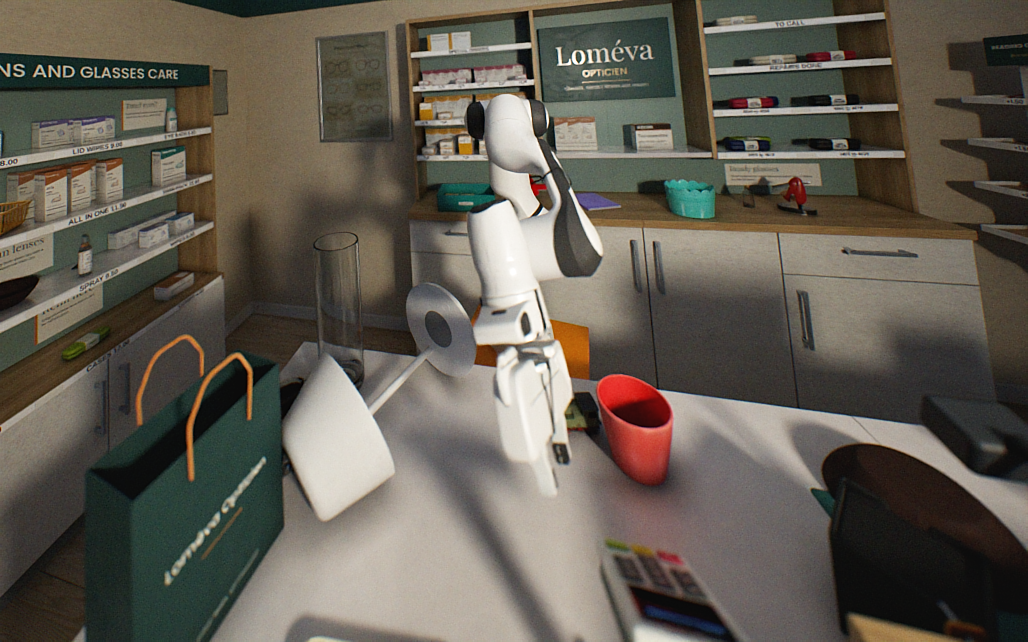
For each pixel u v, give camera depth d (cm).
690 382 154.7
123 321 158.3
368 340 223.5
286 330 237.7
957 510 45.9
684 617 26.5
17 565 111.6
